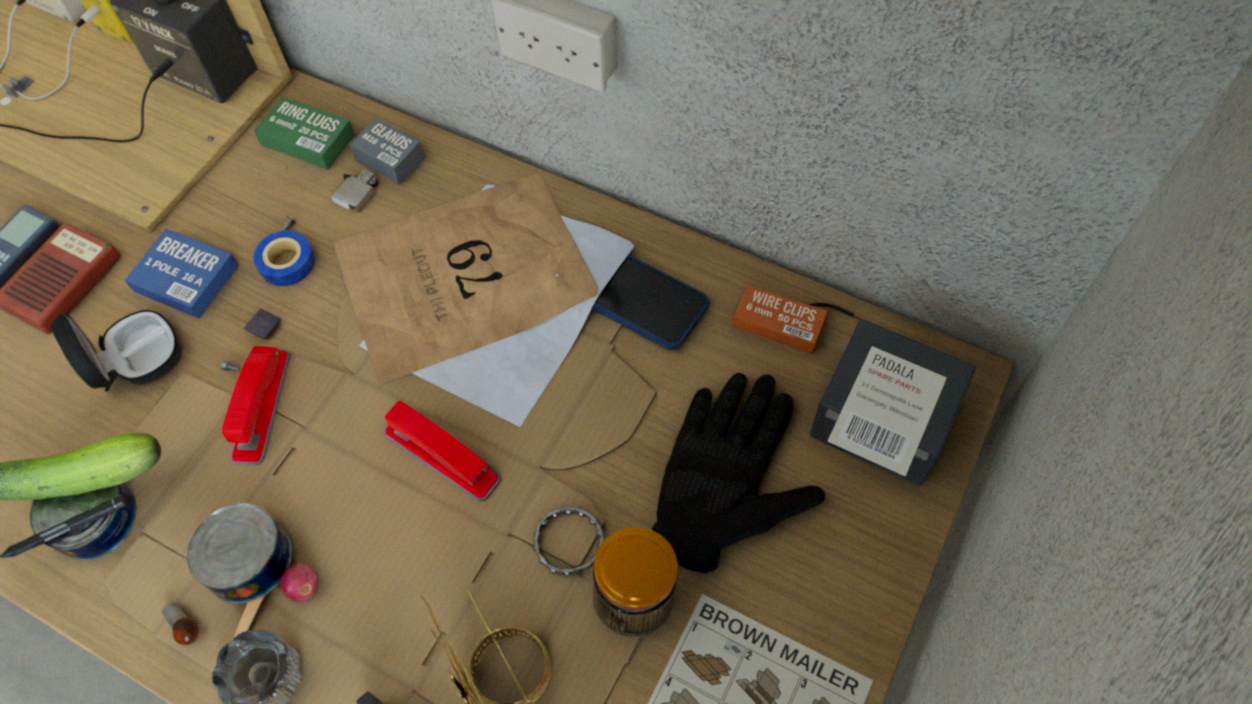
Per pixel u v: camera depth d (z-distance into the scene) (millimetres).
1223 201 572
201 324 1102
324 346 1084
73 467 931
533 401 1039
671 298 1088
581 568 942
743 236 1125
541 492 991
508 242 1138
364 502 991
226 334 1095
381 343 1077
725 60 918
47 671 1760
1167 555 407
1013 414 1047
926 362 968
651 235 1144
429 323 1088
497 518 979
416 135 1228
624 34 956
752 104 947
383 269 1126
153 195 1179
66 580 963
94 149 1217
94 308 1117
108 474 933
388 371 1061
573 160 1168
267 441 1024
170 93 1259
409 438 985
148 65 1258
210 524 944
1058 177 838
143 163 1204
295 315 1105
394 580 951
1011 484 864
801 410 1030
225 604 944
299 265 1115
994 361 1051
